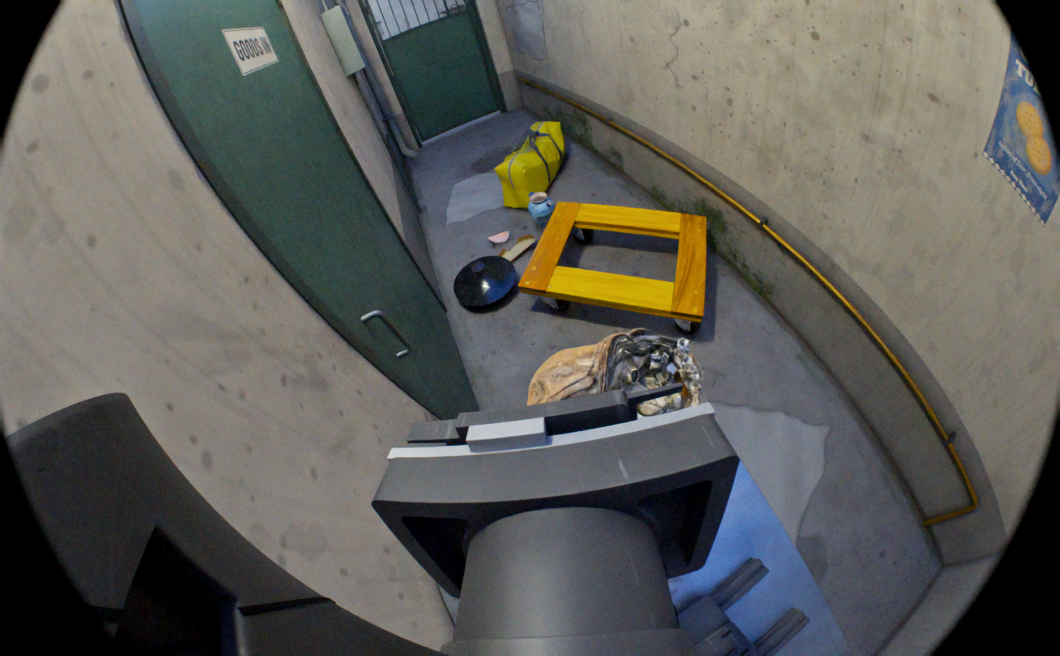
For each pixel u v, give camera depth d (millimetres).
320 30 1193
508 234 2164
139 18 104
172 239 205
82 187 83
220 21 316
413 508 75
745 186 1314
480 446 91
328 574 211
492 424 95
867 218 747
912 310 633
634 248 1910
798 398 1137
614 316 1657
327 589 194
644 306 1376
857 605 419
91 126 83
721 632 212
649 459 75
